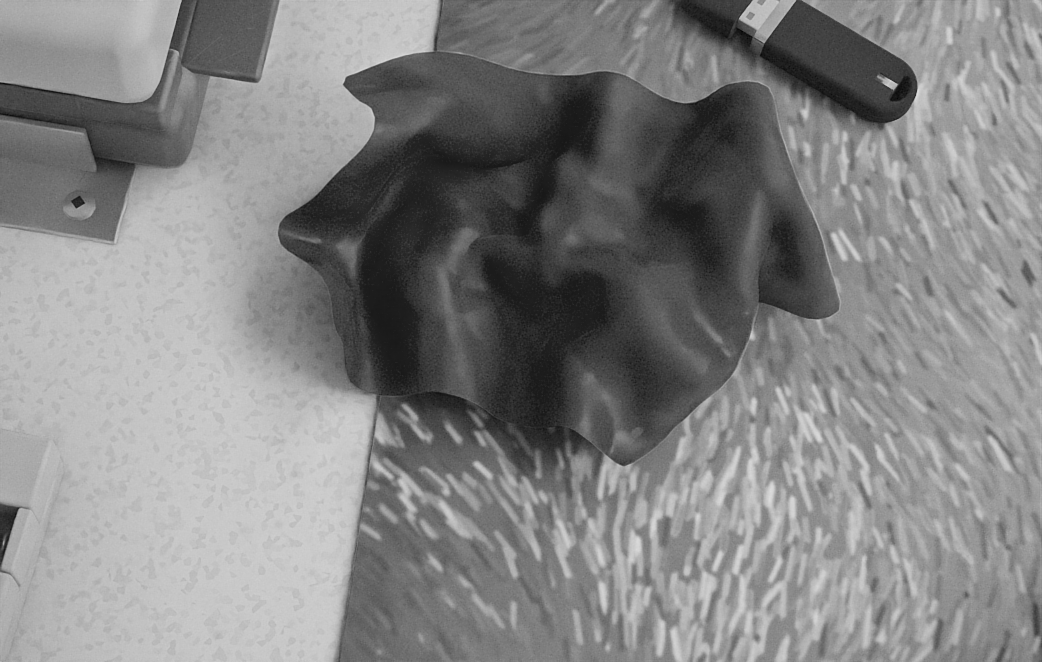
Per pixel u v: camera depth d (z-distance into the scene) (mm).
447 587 489
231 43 519
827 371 518
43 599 485
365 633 484
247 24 522
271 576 490
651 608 490
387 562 491
